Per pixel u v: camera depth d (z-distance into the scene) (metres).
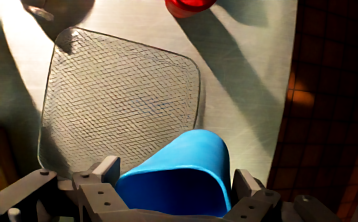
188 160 0.141
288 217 0.110
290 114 1.443
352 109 1.466
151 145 0.472
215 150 0.176
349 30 1.325
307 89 1.409
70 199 0.112
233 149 0.484
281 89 0.458
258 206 0.094
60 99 0.439
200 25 0.421
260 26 0.426
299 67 1.371
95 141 0.464
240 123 0.471
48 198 0.108
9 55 0.410
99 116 0.452
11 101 0.433
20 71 0.419
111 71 0.432
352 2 1.278
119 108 0.450
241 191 0.140
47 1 0.391
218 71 0.443
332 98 1.434
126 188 0.158
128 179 0.157
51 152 0.464
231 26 0.424
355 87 1.425
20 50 0.409
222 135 0.475
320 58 1.363
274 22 0.425
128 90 0.443
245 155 0.489
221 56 0.437
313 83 1.401
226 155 0.197
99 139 0.463
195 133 0.212
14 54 0.410
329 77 1.398
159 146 0.471
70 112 0.444
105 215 0.072
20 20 0.395
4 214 0.071
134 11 0.408
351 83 1.416
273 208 0.103
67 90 0.436
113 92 0.442
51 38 0.409
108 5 0.402
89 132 0.458
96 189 0.095
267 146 0.487
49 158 0.465
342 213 1.705
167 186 0.213
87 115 0.450
